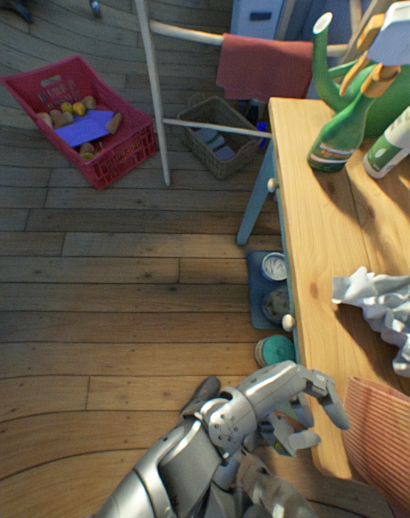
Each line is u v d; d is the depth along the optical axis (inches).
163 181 54.89
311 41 48.68
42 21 68.78
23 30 67.11
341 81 31.78
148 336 43.71
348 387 14.44
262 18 50.83
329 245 19.64
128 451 37.73
